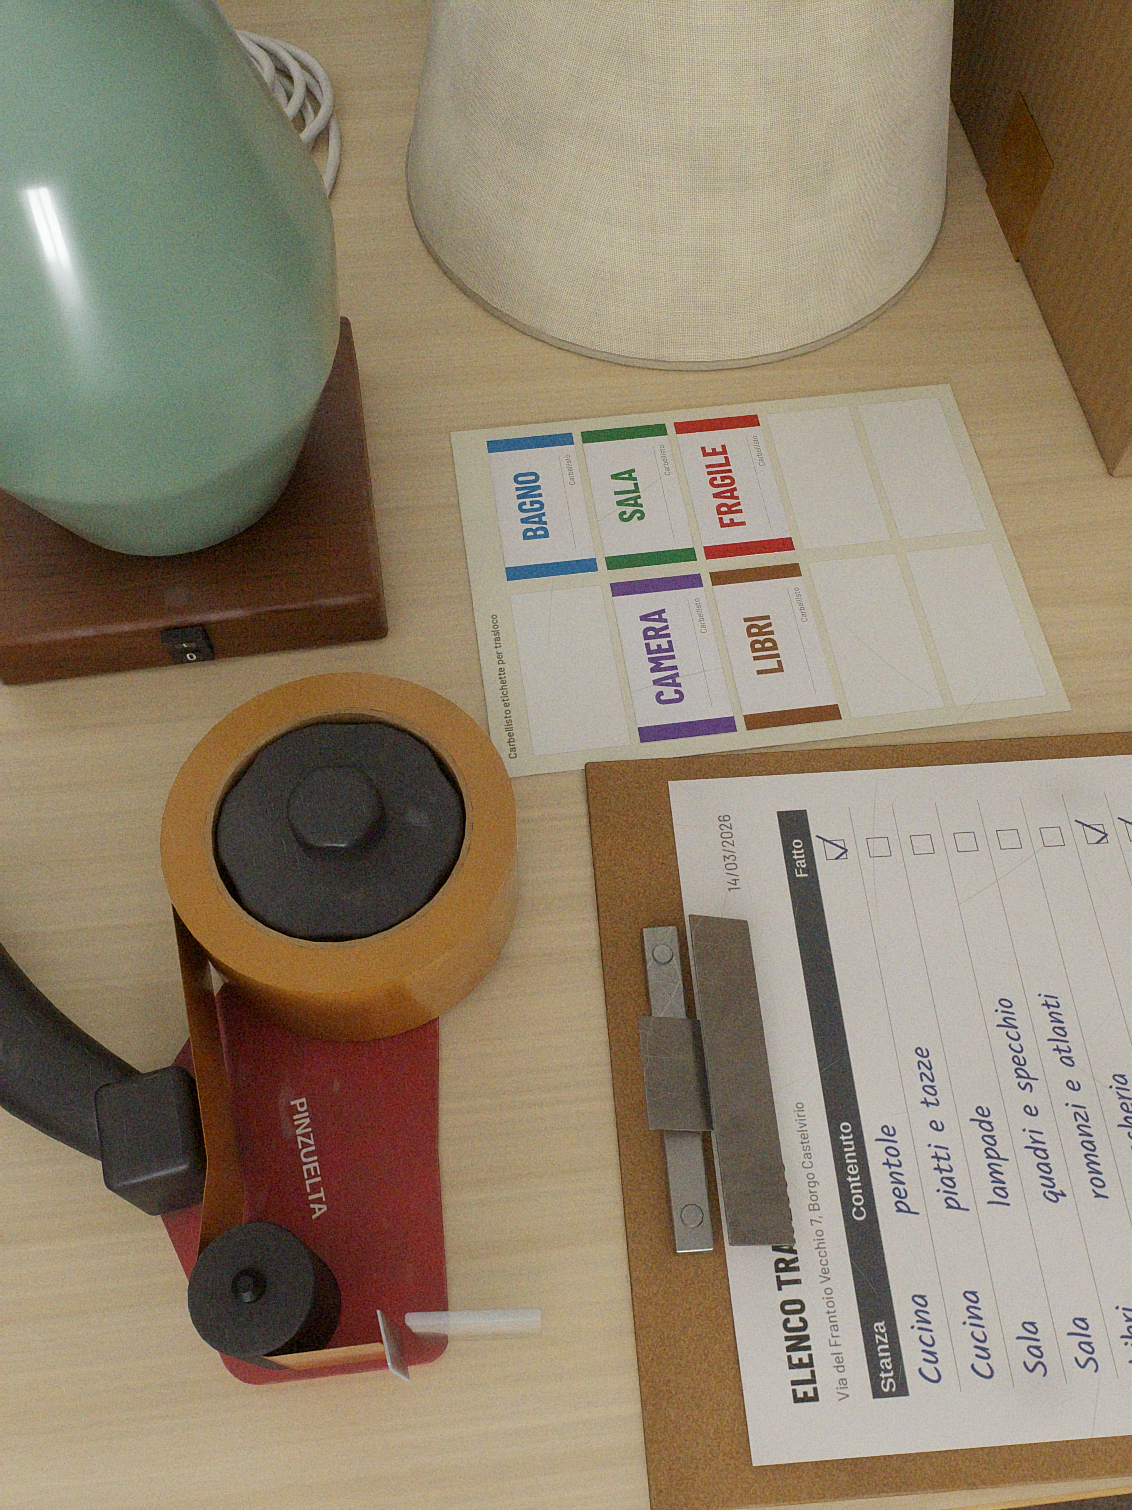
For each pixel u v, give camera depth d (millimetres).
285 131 375
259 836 392
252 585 461
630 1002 419
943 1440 361
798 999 420
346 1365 369
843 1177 394
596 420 538
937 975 424
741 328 540
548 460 527
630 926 431
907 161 525
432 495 520
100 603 457
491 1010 421
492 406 542
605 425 537
